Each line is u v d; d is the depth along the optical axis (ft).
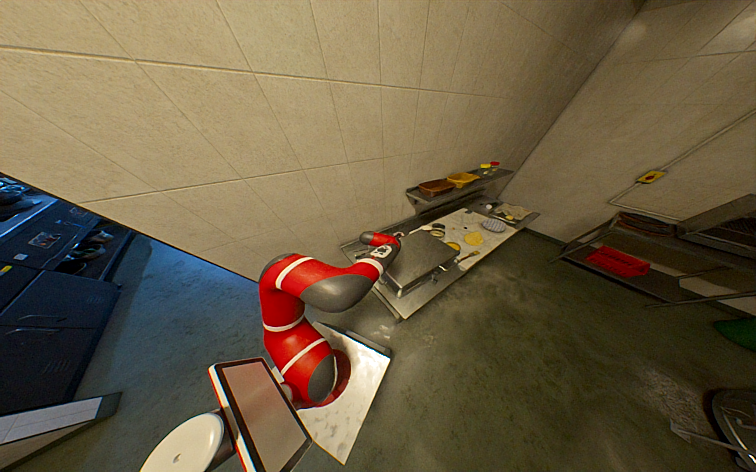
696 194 4.463
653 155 4.601
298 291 0.975
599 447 3.069
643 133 4.522
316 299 0.928
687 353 4.307
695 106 3.843
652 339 4.560
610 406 3.502
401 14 1.515
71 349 3.689
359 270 1.191
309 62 1.400
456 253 2.771
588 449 3.049
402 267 2.505
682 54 3.637
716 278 5.007
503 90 3.037
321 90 1.574
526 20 2.287
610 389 3.718
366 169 2.537
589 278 6.204
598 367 4.036
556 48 3.047
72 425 2.842
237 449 0.743
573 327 4.777
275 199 2.065
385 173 2.826
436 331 4.624
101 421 3.209
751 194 3.818
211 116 1.306
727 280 4.883
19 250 4.131
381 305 5.206
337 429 1.768
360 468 2.844
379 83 1.810
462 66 2.230
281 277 0.995
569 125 5.408
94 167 1.169
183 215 1.652
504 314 5.046
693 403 3.561
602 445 3.088
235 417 0.826
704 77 3.608
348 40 1.440
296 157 1.862
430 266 2.531
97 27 0.874
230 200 1.793
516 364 4.054
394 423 3.258
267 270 1.046
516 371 3.945
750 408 2.920
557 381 3.812
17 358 3.109
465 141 3.492
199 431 0.694
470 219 4.824
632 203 5.374
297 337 1.546
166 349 4.171
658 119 4.255
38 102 0.921
